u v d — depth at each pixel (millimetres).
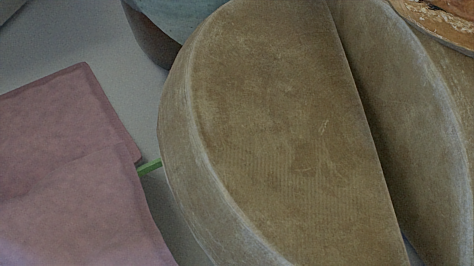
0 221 361
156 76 467
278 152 355
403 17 346
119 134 444
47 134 450
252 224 335
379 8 376
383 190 367
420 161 367
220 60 369
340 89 386
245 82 368
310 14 403
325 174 359
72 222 364
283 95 372
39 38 493
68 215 366
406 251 392
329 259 340
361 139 376
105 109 456
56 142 446
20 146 448
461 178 347
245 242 337
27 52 488
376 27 379
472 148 346
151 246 351
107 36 488
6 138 452
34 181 434
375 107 391
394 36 370
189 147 348
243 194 340
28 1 511
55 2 509
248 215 336
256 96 366
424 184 367
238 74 369
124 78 469
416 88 362
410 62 364
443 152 353
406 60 366
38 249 353
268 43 384
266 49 382
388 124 384
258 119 360
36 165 438
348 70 394
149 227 361
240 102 361
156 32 445
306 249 338
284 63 381
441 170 356
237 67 371
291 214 343
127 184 374
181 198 353
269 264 336
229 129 352
